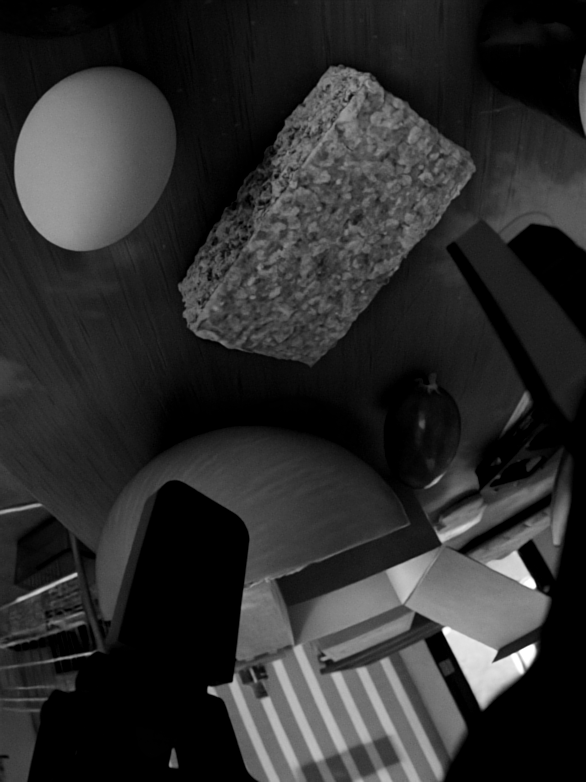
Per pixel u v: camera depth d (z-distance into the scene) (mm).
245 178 154
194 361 212
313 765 2144
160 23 106
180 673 69
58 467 228
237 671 2477
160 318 189
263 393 244
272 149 148
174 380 216
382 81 144
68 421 209
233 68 126
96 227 94
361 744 2213
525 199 208
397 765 2091
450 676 2454
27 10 58
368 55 135
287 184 136
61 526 1710
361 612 456
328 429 289
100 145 87
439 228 205
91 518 272
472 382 313
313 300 169
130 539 169
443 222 203
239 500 169
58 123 84
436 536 335
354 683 2480
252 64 127
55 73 105
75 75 91
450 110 160
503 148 181
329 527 170
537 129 178
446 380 299
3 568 1944
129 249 161
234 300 157
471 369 301
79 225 92
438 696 2379
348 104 119
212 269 159
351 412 285
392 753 2150
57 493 243
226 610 84
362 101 119
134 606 71
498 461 444
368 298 178
